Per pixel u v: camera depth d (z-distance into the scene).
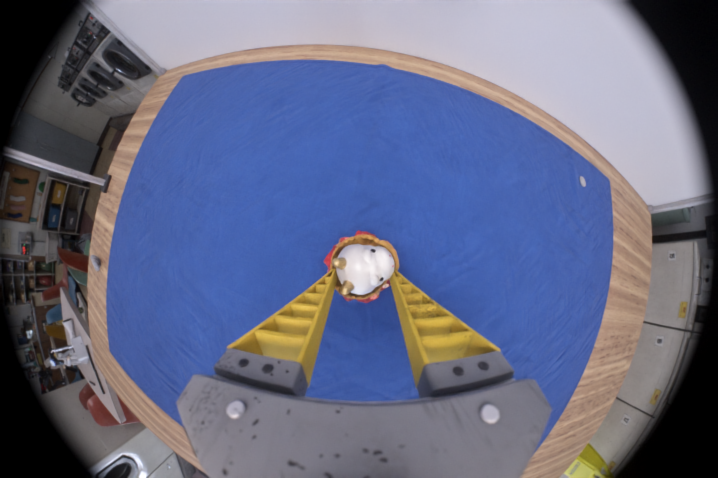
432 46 0.226
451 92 0.245
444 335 0.072
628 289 0.175
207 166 0.250
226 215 0.237
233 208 0.238
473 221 0.219
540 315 0.196
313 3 0.181
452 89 0.246
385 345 0.207
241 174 0.243
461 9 0.140
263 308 0.220
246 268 0.227
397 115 0.242
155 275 0.234
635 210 0.193
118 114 1.105
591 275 0.193
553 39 0.107
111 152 1.394
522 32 0.128
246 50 0.290
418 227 0.222
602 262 0.193
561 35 0.093
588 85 0.127
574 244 0.204
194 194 0.246
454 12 0.150
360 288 0.142
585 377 0.163
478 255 0.214
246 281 0.225
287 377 0.052
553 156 0.223
